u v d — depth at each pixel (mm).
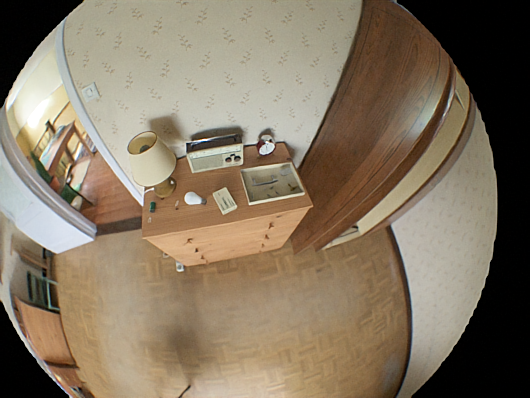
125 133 733
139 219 1652
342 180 827
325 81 690
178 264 1423
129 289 1323
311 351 1076
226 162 873
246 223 838
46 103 1439
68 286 1225
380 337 1019
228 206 788
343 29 399
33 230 892
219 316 1261
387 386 526
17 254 665
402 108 376
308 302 1300
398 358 771
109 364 868
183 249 993
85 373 633
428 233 961
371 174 628
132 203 1745
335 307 1257
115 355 954
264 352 1103
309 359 1037
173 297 1322
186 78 595
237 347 1130
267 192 853
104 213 1684
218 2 309
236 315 1267
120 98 565
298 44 512
